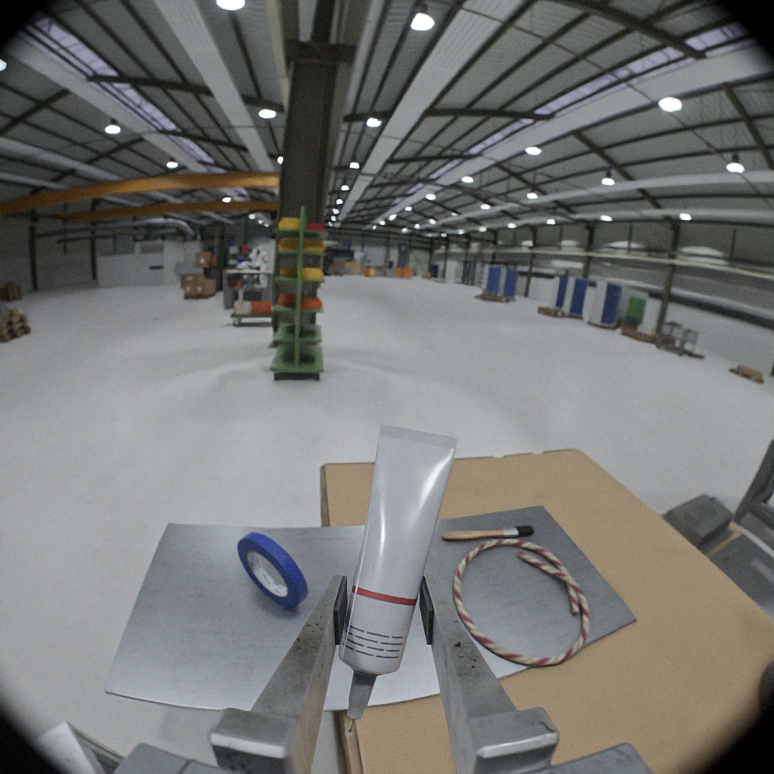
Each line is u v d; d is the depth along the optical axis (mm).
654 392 4664
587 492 736
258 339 5384
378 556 137
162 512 1586
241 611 394
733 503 1848
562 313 14214
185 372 3655
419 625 408
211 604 393
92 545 1236
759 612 316
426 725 273
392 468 170
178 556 461
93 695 615
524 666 339
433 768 221
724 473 2291
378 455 177
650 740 199
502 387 4160
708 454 2662
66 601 909
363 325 7238
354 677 112
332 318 7775
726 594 382
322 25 3440
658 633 351
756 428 3436
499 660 351
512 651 363
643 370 6161
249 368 3991
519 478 792
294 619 398
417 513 152
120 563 1199
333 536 567
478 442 2752
